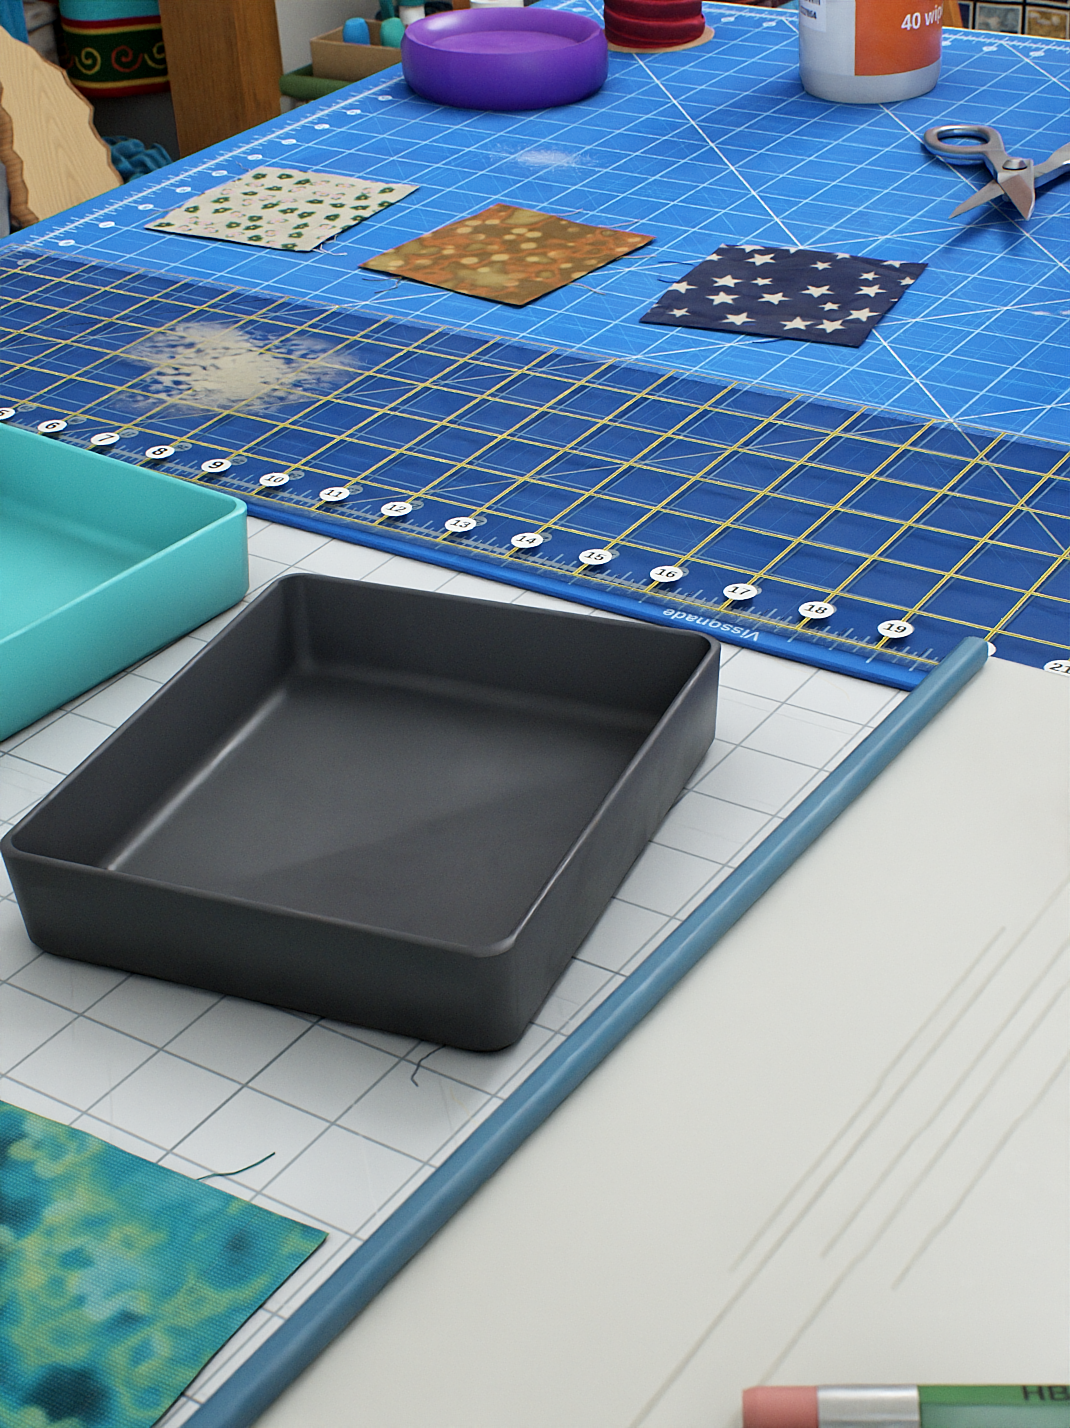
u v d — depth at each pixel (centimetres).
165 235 101.3
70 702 67.8
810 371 84.3
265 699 66.2
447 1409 32.1
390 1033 53.8
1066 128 106.2
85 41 300.8
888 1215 34.8
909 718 45.7
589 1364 32.6
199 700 63.2
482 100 113.6
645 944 56.1
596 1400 32.1
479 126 112.0
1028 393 81.5
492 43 118.2
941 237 95.2
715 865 58.8
